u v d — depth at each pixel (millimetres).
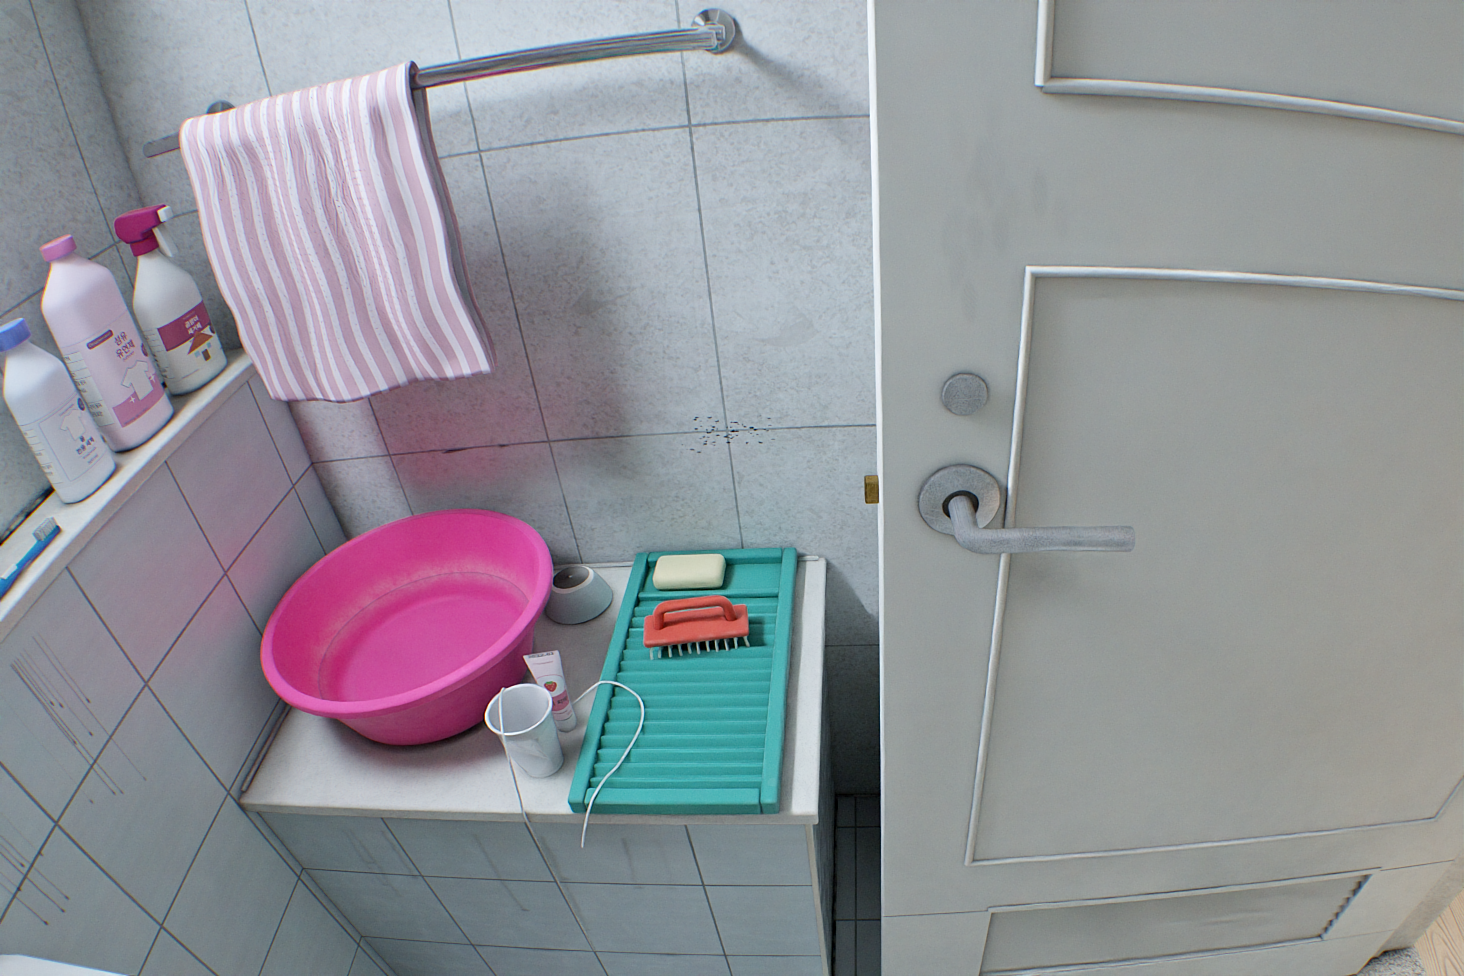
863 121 873
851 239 970
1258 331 561
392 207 779
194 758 919
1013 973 1232
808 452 1175
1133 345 572
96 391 778
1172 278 534
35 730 678
